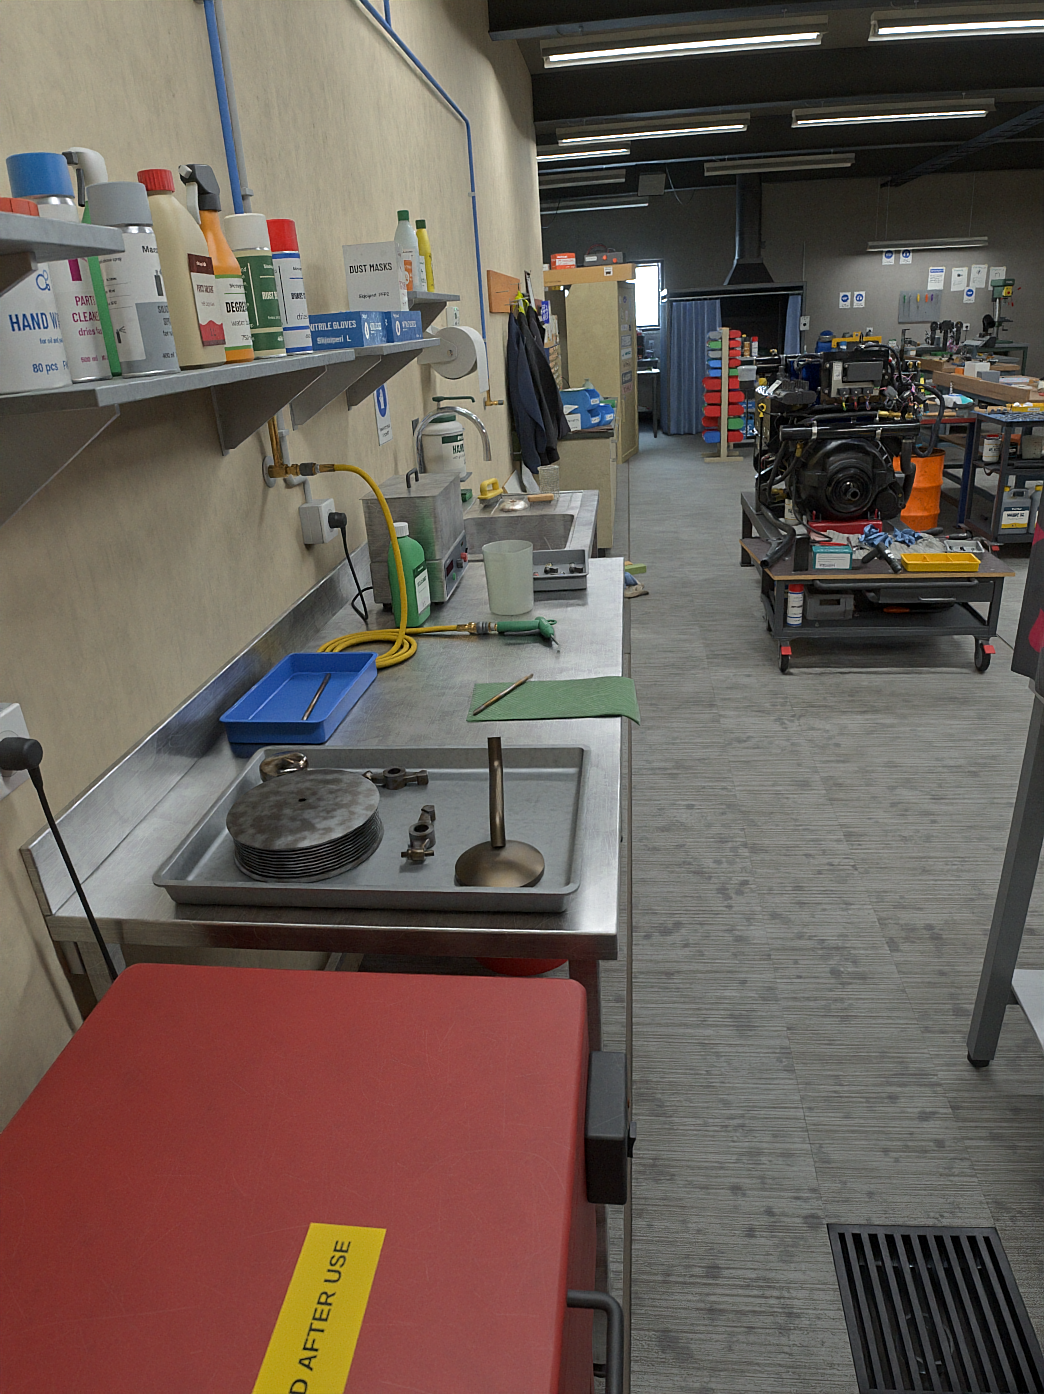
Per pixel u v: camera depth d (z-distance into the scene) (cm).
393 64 269.7
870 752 314.8
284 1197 68.0
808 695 363.8
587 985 100.5
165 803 129.2
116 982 92.9
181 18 138.0
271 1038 84.2
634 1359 134.6
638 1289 145.1
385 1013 86.5
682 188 1125.0
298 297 141.0
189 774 137.4
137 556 127.2
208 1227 65.8
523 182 617.6
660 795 297.4
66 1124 75.6
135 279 92.7
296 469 172.7
